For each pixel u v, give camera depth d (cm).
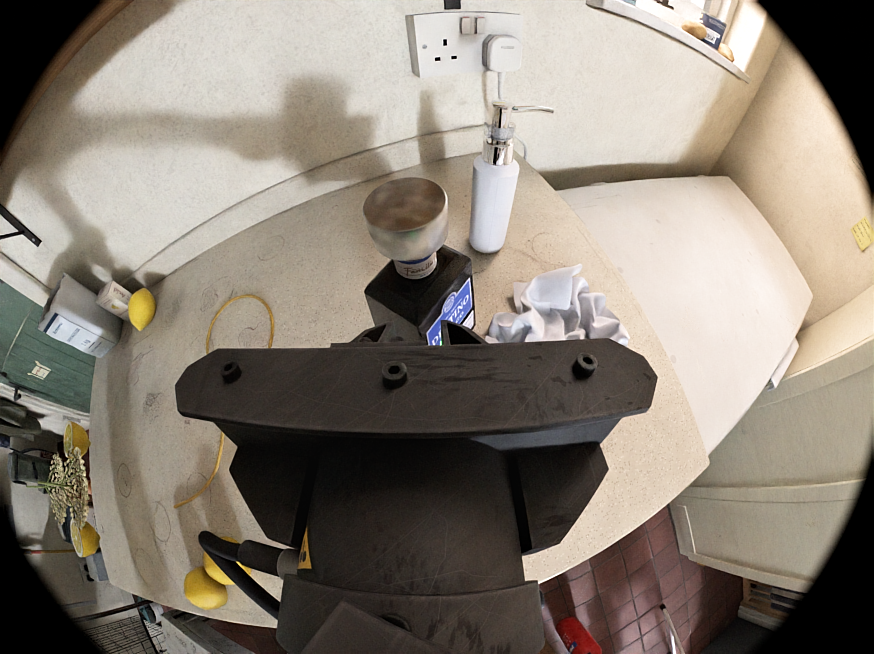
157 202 27.0
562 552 18.6
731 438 49.2
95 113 10.5
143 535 18.9
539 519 5.3
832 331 19.8
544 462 6.5
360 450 5.6
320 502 5.1
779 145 26.6
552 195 36.2
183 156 24.1
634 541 77.5
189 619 16.3
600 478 5.9
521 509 5.9
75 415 54.7
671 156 51.6
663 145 47.5
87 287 28.3
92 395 28.6
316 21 17.3
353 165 37.1
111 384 29.3
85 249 23.1
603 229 39.4
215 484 23.0
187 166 25.7
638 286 34.6
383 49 23.3
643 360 5.0
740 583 44.1
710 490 55.9
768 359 26.2
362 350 5.7
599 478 5.9
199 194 30.5
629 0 15.3
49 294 20.8
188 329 31.9
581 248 31.9
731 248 36.7
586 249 31.8
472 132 37.6
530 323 24.1
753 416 41.0
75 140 10.6
